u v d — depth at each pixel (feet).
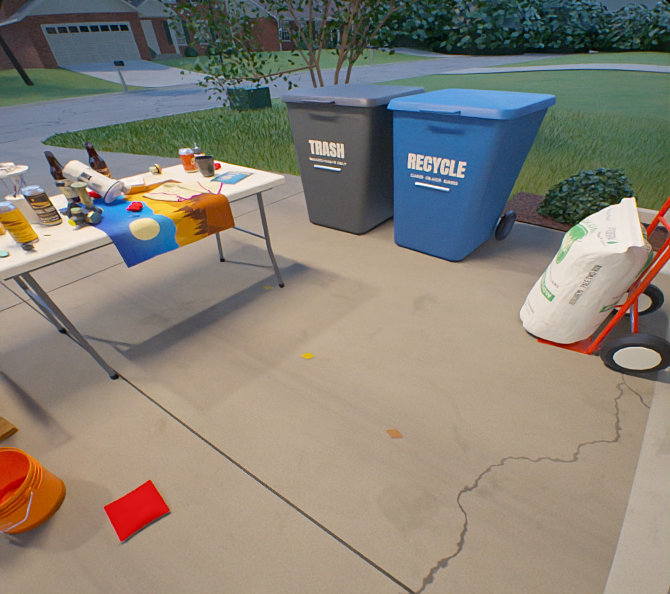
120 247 4.235
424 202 7.066
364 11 13.727
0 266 3.537
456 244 7.288
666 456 4.101
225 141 18.572
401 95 6.894
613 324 4.912
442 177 6.481
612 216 4.832
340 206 8.395
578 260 4.556
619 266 4.269
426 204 7.070
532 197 10.591
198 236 4.952
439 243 7.520
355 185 7.747
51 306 4.237
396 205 7.532
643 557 3.291
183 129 24.982
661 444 4.224
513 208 9.951
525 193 10.861
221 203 4.970
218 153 16.657
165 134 24.032
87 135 26.384
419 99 6.077
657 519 3.559
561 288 4.925
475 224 6.982
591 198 8.395
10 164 4.131
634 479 3.900
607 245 4.227
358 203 8.064
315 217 9.090
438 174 6.488
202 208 4.799
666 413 4.569
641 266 4.392
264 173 5.725
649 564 3.239
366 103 6.317
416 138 6.274
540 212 9.401
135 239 4.322
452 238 7.242
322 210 8.790
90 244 4.011
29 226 3.838
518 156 6.656
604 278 4.504
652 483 3.857
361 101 6.320
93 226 4.240
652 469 3.983
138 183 5.023
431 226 7.352
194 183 5.252
